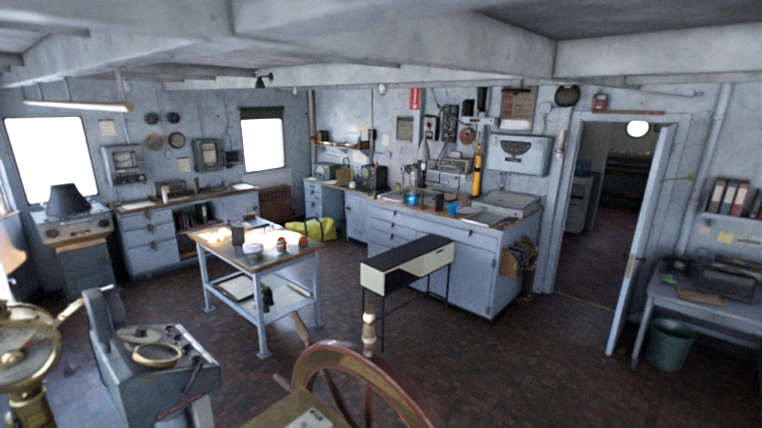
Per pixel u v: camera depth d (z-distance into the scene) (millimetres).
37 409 1706
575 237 5965
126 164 4373
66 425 2498
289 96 5944
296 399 1141
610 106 3426
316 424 1049
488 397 2749
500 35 1197
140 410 1436
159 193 4708
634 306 3654
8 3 393
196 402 1761
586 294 4215
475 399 2730
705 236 3174
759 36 1183
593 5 989
